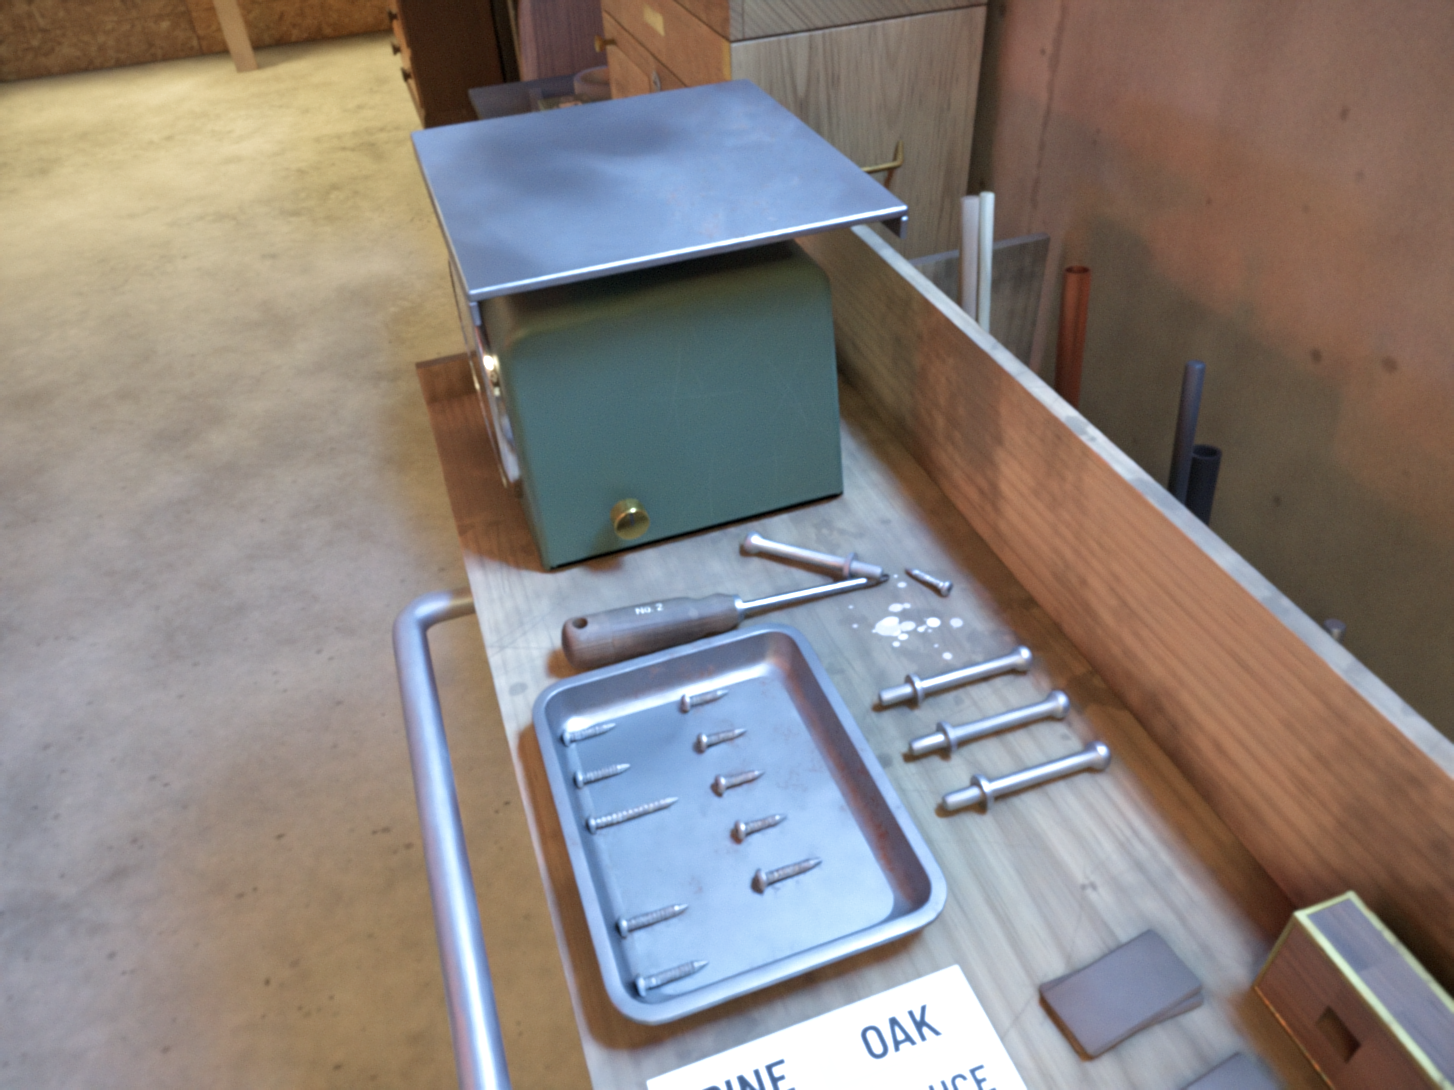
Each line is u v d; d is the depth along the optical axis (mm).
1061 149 890
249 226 3291
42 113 4274
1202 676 479
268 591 1973
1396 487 656
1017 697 553
